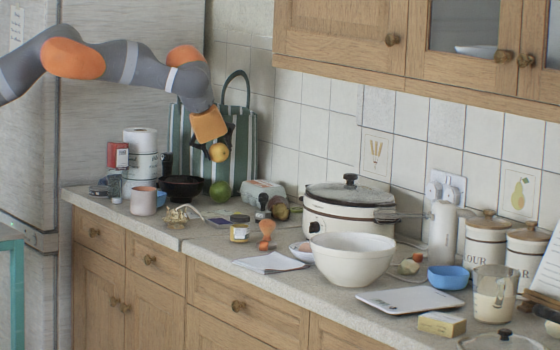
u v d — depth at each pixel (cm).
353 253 316.5
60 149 433.4
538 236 315.0
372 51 332.2
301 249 345.8
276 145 429.4
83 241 430.3
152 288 391.4
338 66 345.2
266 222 359.7
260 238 372.2
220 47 454.4
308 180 415.5
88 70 380.8
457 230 357.5
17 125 446.9
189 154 434.1
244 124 425.3
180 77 389.1
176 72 388.8
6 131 455.9
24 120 441.3
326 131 405.4
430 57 313.4
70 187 432.9
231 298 350.0
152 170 415.5
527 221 318.8
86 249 428.8
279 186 413.2
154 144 414.9
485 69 297.5
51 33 382.3
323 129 406.6
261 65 433.4
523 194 334.4
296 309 324.0
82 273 432.8
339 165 401.0
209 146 424.3
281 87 424.4
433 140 362.9
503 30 291.4
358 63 337.5
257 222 391.2
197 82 391.1
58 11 424.8
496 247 326.5
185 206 410.8
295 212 407.7
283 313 330.5
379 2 328.4
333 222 357.6
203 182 414.9
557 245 310.9
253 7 436.6
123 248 405.7
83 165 439.2
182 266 374.8
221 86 455.7
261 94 434.7
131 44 389.0
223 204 416.1
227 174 425.2
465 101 304.4
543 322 299.8
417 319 299.0
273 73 427.8
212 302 358.5
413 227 373.1
